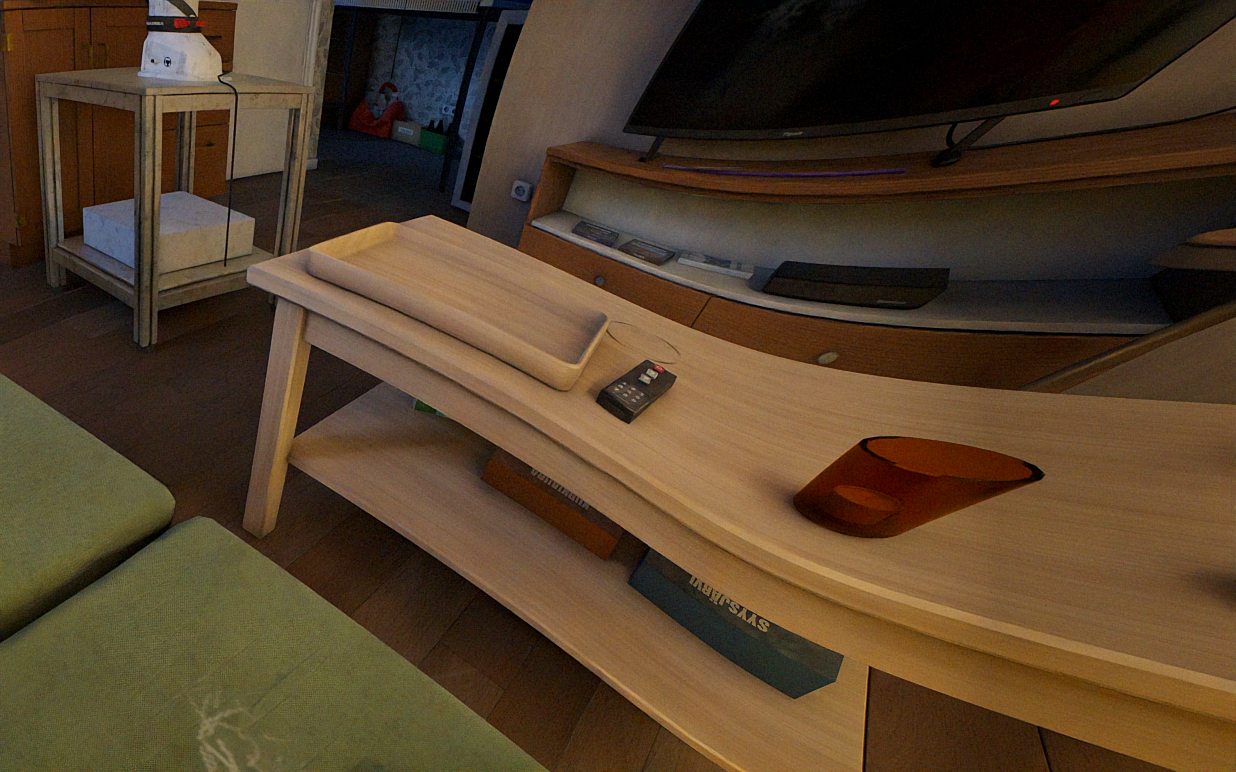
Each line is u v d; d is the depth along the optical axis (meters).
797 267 1.355
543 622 0.738
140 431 1.271
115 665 0.382
